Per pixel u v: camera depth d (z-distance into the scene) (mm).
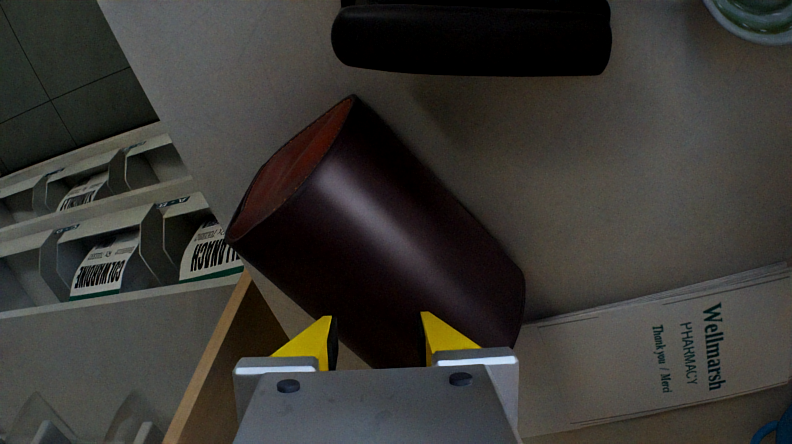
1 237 1338
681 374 505
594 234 455
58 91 1598
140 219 1151
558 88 397
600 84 390
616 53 376
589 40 330
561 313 504
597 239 457
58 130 1674
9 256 1364
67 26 1477
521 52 333
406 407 165
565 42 330
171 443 641
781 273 432
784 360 478
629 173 422
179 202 1144
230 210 501
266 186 410
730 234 433
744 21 330
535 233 464
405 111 426
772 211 415
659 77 379
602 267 471
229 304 801
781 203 410
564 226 456
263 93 436
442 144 435
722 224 430
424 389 176
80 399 1092
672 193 424
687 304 461
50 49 1524
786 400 522
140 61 436
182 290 864
